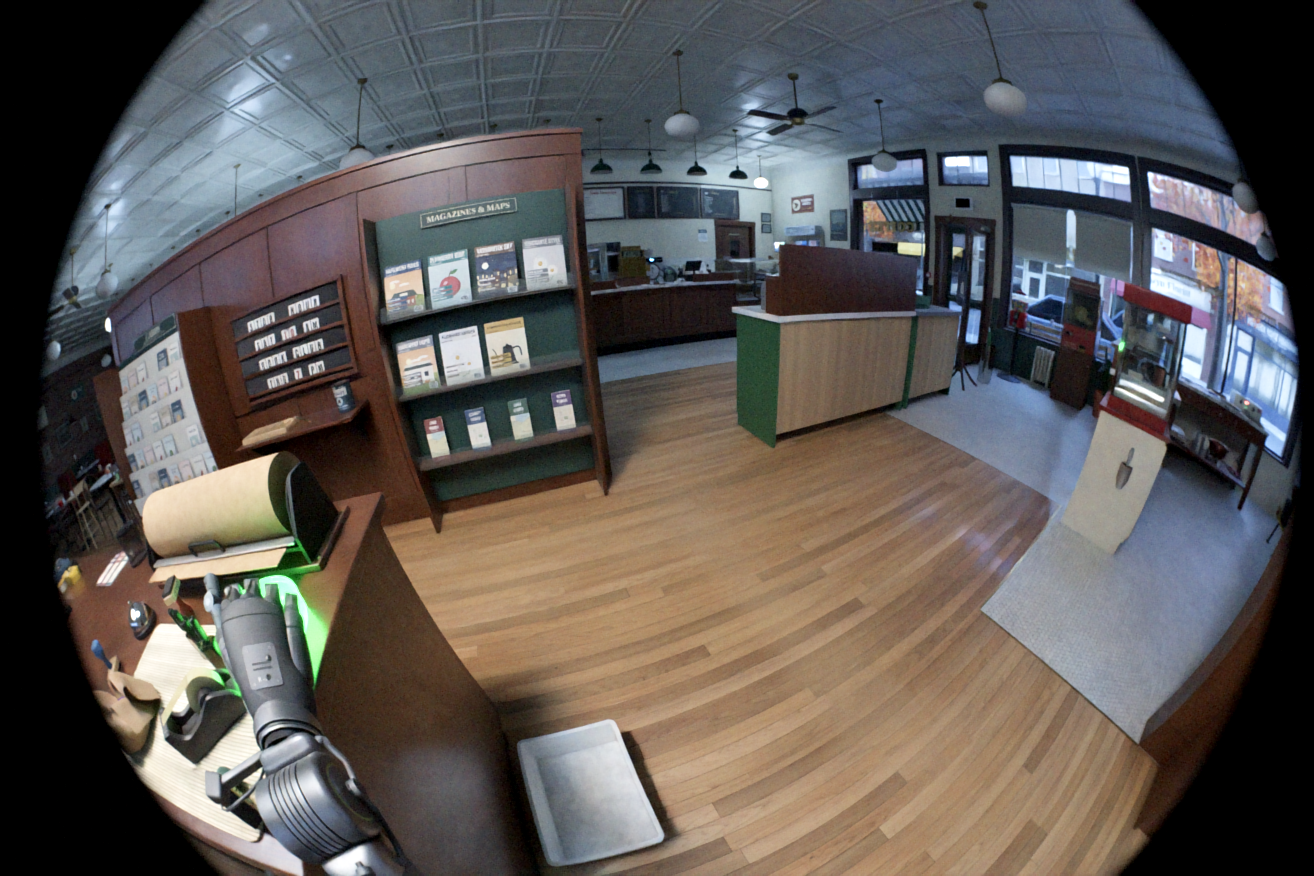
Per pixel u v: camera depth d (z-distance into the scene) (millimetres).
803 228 7471
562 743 866
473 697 785
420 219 1468
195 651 188
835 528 1844
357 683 348
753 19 1996
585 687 1139
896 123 3876
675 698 1098
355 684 343
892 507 1939
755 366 2669
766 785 780
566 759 878
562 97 3499
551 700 1082
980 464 2222
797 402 2610
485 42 1950
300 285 1313
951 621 1189
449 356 1770
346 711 291
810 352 2496
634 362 4977
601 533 1937
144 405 791
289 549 388
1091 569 1126
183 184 1116
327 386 1559
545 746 847
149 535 226
